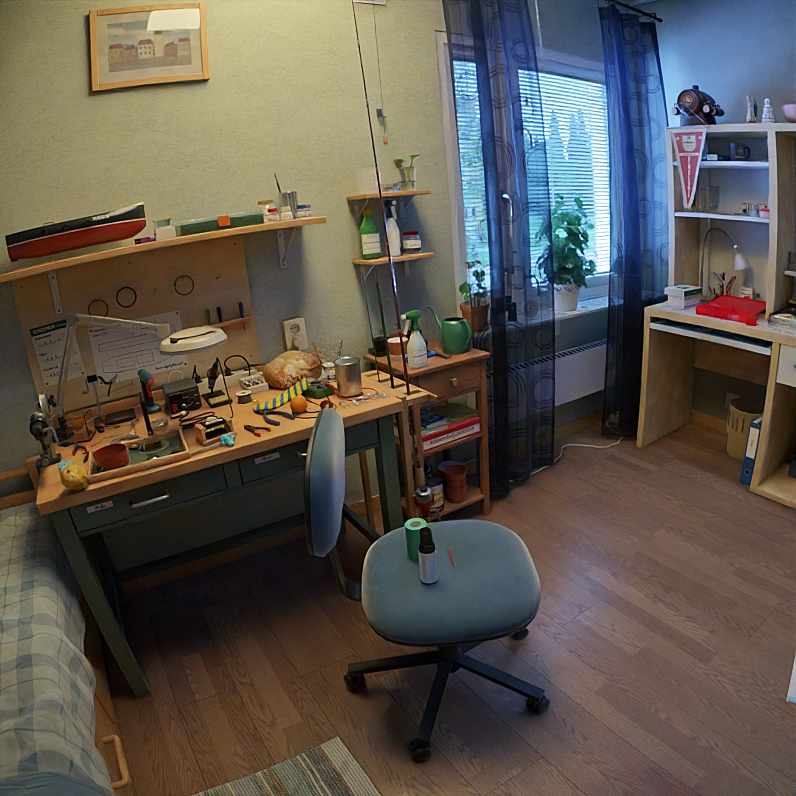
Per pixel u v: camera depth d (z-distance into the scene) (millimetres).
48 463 1193
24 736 696
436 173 2153
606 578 1821
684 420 2924
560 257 2418
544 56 2286
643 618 1598
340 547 2173
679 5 2199
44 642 940
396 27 1878
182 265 1733
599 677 1400
